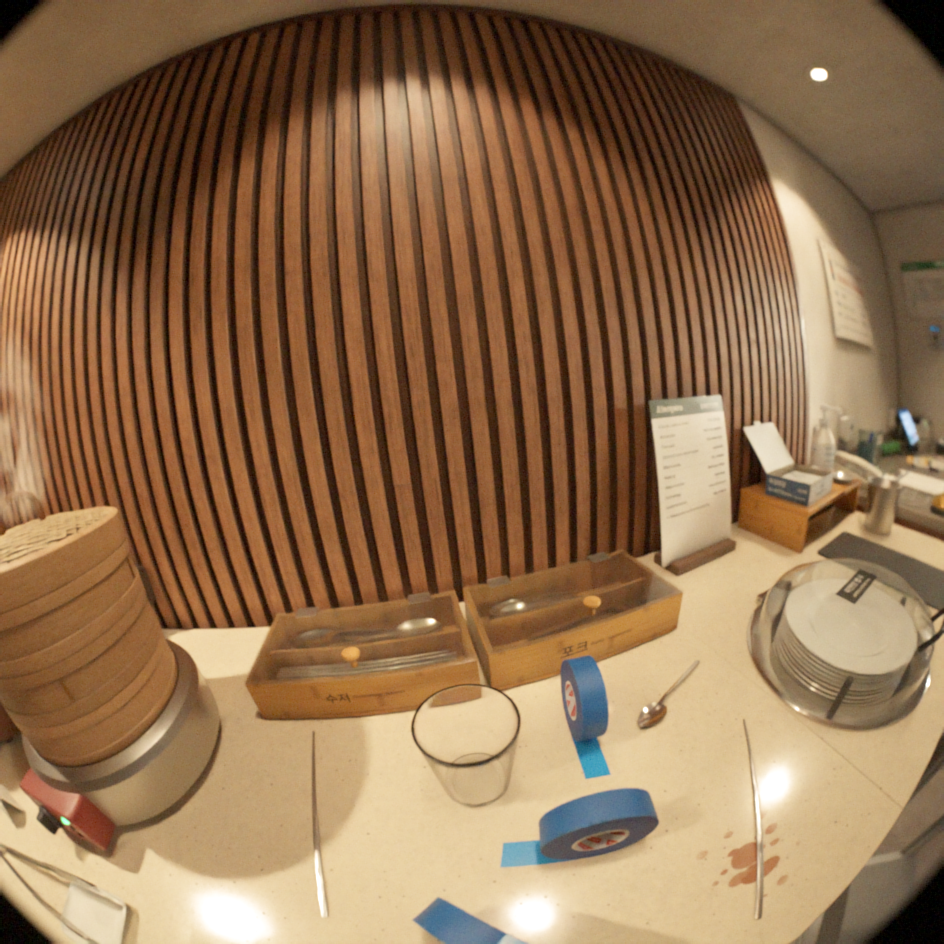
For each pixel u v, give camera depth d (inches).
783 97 15.20
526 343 21.28
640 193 20.58
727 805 6.27
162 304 16.58
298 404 19.56
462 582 23.49
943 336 20.50
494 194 19.17
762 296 24.26
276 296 18.26
